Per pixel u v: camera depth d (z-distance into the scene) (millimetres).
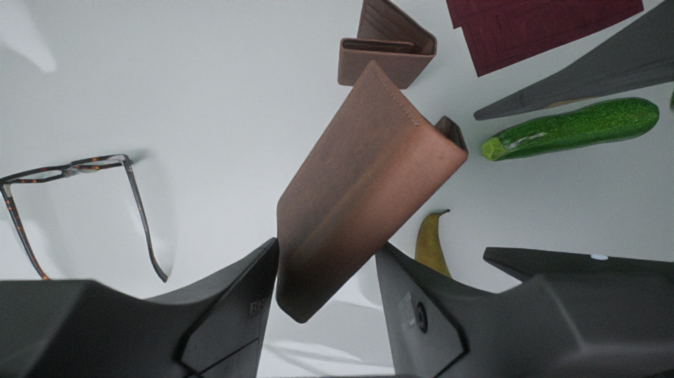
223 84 353
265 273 123
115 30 341
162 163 357
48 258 358
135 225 361
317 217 135
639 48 67
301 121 362
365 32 325
